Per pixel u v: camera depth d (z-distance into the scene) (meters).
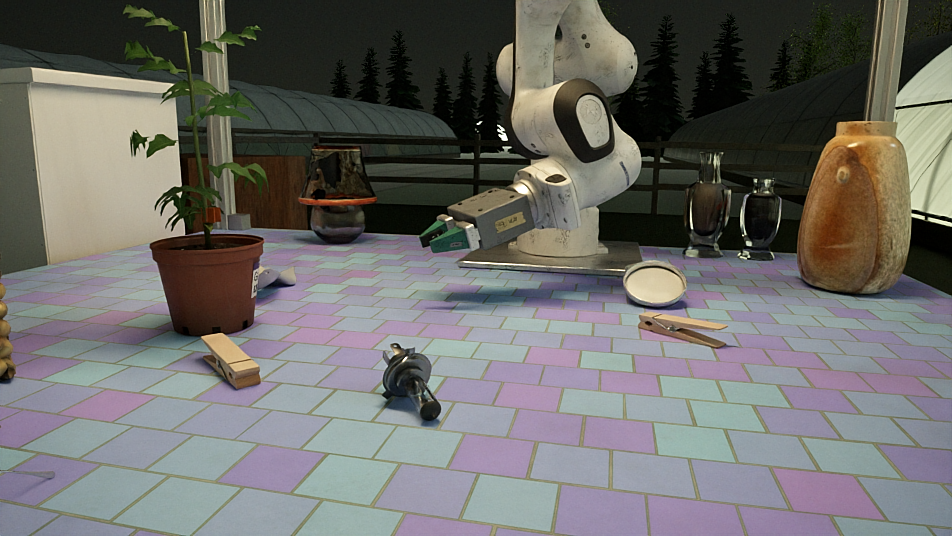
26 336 0.650
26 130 1.018
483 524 0.341
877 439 0.443
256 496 0.364
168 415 0.470
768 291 0.904
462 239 0.769
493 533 0.333
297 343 0.644
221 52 0.627
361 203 1.229
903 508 0.356
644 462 0.410
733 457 0.417
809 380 0.557
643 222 7.670
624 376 0.564
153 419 0.462
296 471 0.393
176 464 0.398
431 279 0.956
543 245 1.104
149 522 0.336
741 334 0.694
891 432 0.454
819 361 0.608
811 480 0.388
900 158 0.843
